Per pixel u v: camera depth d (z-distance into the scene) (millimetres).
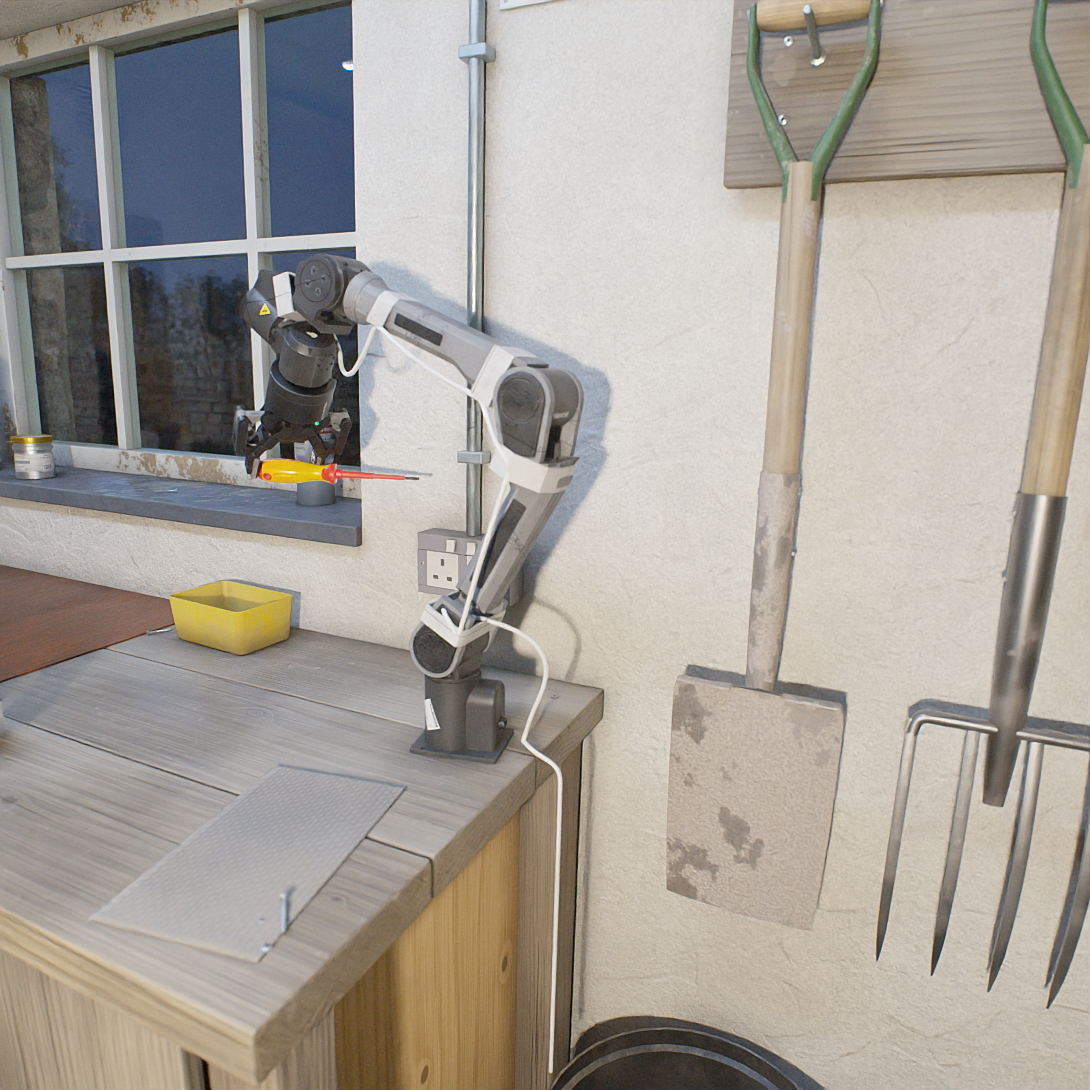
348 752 875
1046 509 736
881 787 940
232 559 1323
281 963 561
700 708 914
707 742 919
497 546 805
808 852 897
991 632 858
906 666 902
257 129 1408
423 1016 880
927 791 918
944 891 824
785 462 839
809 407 895
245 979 545
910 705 908
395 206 1069
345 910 620
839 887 985
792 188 774
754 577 879
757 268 890
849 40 779
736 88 831
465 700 868
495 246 1019
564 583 1068
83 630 1231
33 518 1535
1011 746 787
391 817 751
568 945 1134
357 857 688
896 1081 1000
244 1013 516
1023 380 801
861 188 831
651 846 1087
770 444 843
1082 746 760
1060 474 730
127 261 1604
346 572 1224
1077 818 855
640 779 1075
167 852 685
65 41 1537
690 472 967
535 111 963
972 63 739
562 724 958
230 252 1471
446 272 1055
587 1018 1191
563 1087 1009
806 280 792
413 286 1080
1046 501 735
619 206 942
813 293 870
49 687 1022
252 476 1002
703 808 939
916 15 751
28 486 1500
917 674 899
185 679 1062
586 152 946
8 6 1457
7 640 1178
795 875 909
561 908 1087
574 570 1058
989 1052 942
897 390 853
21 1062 684
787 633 953
